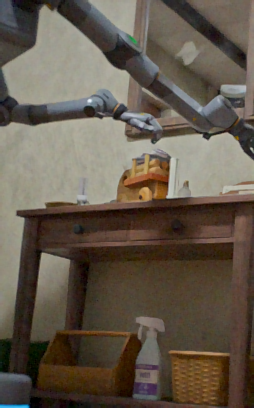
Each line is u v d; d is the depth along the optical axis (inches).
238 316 84.54
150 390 90.56
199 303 102.94
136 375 92.09
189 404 86.64
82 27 85.32
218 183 105.73
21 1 85.10
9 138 128.86
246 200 86.11
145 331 106.37
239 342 83.81
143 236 94.04
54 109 99.76
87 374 95.54
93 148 118.75
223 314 100.75
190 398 86.42
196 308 103.01
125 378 95.25
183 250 95.72
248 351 84.30
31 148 125.65
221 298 101.42
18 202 124.34
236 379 83.07
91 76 122.45
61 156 121.80
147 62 87.56
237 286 85.38
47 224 102.51
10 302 120.34
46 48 129.15
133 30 120.10
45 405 112.27
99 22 85.25
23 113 101.24
